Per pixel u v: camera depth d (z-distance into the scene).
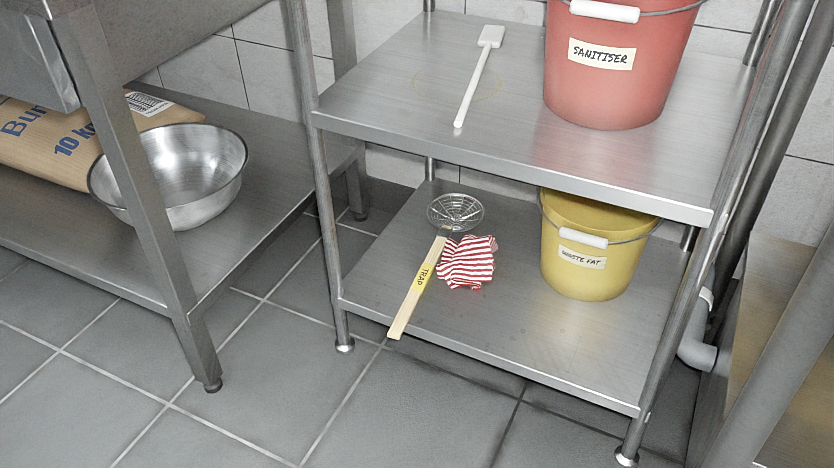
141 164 0.887
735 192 0.704
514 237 1.306
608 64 0.798
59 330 1.350
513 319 1.135
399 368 1.254
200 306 1.094
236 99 1.648
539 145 0.843
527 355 1.073
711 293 1.134
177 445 1.135
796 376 0.535
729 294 1.306
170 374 1.255
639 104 0.839
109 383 1.242
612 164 0.805
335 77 1.355
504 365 1.077
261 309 1.384
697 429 0.998
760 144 1.103
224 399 1.208
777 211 1.161
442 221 1.351
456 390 1.211
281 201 1.303
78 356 1.295
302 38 0.855
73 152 1.275
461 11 1.210
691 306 0.826
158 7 0.886
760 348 0.820
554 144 0.844
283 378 1.242
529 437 1.131
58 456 1.124
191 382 1.239
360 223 1.602
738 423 0.602
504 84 0.976
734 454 0.624
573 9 0.746
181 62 1.660
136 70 0.881
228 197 1.188
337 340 1.292
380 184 1.581
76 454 1.126
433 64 1.034
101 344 1.318
